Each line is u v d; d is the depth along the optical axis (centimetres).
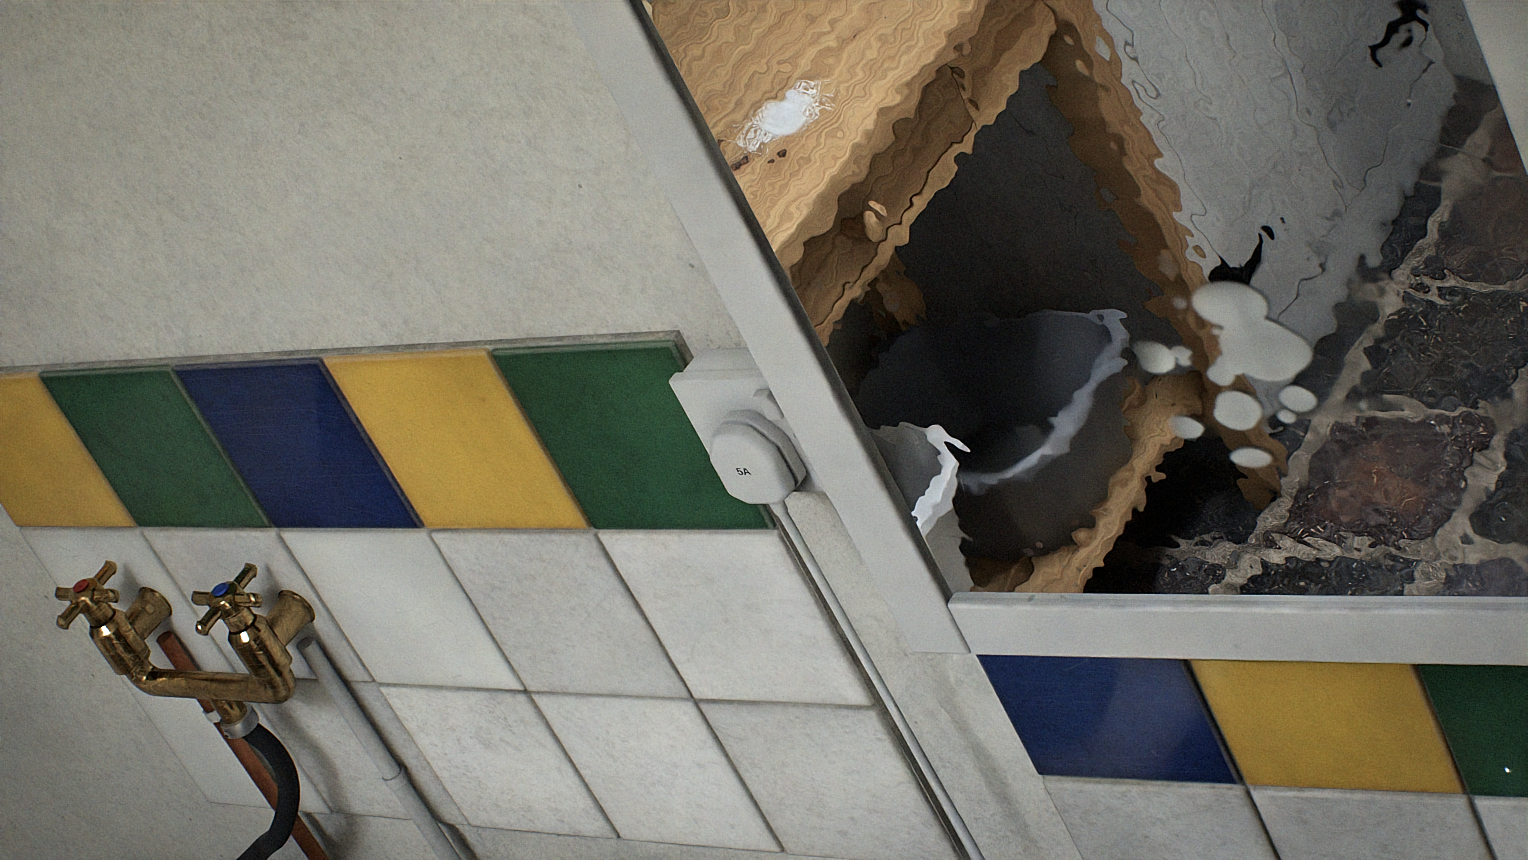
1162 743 192.5
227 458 222.0
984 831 209.7
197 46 194.1
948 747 205.2
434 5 181.1
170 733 253.9
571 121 182.2
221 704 234.3
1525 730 175.9
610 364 193.7
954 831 211.1
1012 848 209.4
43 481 236.9
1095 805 200.0
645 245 186.4
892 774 208.4
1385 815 186.9
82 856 280.9
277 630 227.6
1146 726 192.2
